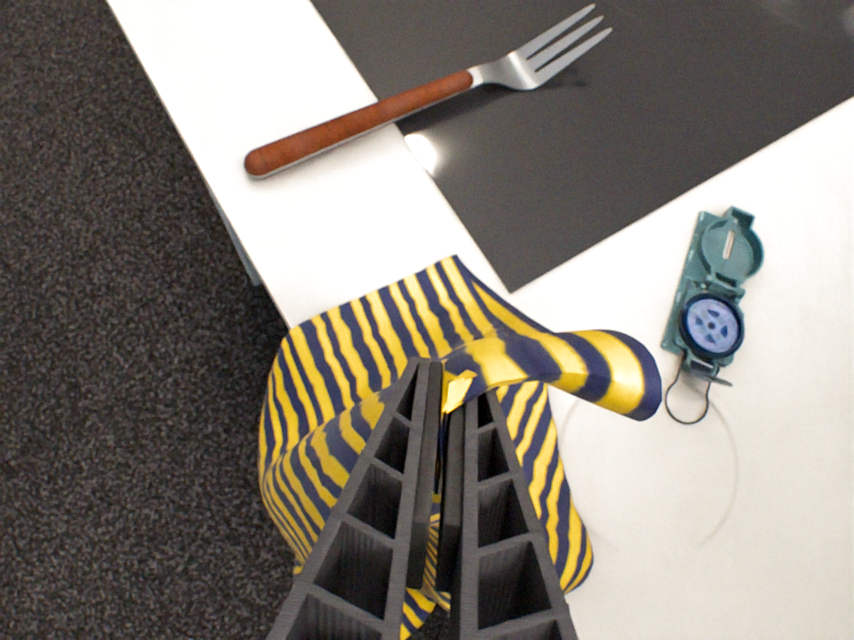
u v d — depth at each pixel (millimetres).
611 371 97
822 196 350
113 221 1089
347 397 285
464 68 351
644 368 98
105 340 1028
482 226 323
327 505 156
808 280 333
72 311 1037
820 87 371
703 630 277
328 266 312
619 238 330
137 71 1181
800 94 368
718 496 295
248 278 1081
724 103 360
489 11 364
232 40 346
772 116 361
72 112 1144
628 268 326
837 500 300
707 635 276
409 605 300
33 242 1065
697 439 302
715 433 304
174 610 920
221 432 1002
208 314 1056
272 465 261
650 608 278
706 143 351
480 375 93
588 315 316
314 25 353
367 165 330
